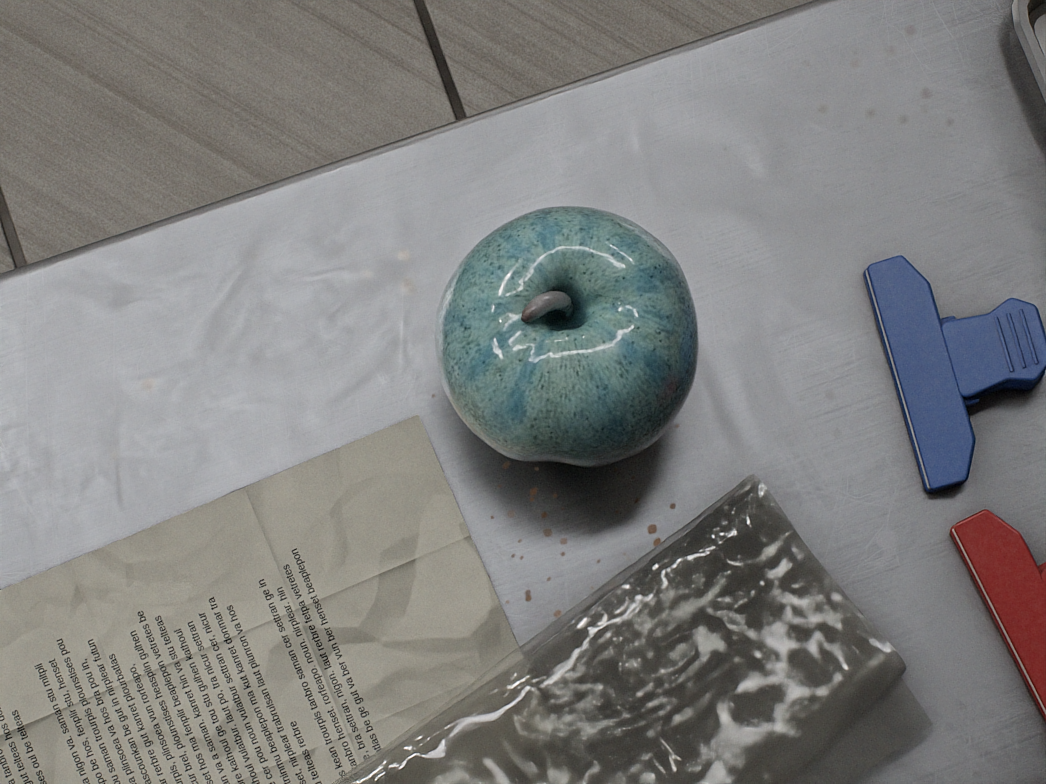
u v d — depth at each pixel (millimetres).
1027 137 922
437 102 1855
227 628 887
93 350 904
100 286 907
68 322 905
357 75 1857
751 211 916
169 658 885
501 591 892
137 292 907
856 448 903
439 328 848
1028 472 902
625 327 823
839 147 921
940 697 889
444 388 854
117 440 898
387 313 908
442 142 918
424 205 914
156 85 1853
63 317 905
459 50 1862
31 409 900
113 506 895
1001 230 917
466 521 896
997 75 926
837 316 910
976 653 891
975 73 926
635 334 822
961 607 894
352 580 891
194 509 894
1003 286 913
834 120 922
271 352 905
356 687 885
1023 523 899
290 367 904
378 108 1853
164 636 887
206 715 882
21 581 889
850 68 926
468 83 1858
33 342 904
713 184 918
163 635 887
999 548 886
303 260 910
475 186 916
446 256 911
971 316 895
